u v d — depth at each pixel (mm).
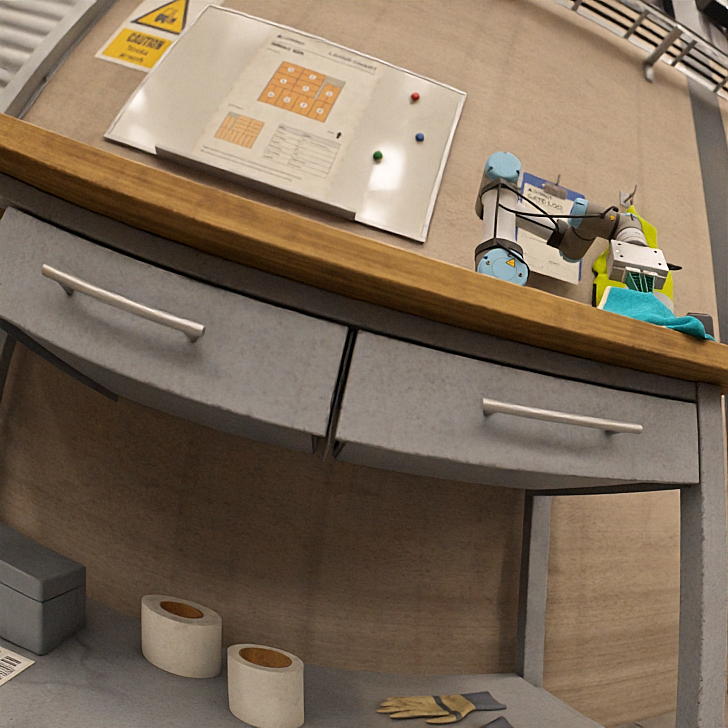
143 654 363
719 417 675
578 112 1832
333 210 1115
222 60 1084
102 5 845
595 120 1867
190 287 373
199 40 1056
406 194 1267
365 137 1265
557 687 905
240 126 1057
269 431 523
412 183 1291
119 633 378
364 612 790
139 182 324
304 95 1202
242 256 406
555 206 1492
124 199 317
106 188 301
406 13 1569
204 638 444
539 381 547
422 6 1629
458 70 1585
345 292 466
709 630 510
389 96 1367
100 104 822
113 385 477
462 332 527
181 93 979
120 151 837
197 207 354
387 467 782
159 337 338
